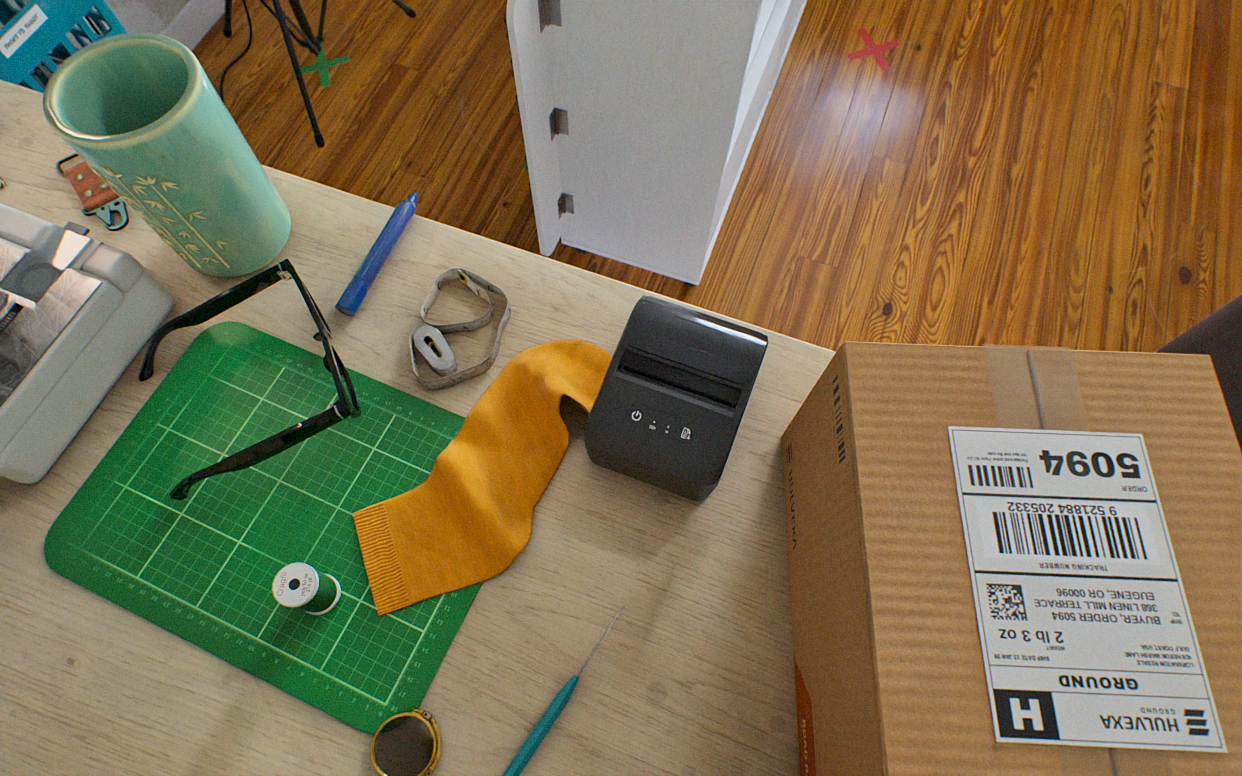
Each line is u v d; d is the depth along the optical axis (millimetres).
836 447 398
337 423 537
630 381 487
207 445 530
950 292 1586
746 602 487
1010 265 1614
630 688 465
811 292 1587
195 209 508
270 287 587
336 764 448
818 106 1803
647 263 1541
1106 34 1901
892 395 381
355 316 576
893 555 347
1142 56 1869
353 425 536
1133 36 1898
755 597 488
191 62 467
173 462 525
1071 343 1535
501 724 457
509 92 1824
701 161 1213
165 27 1800
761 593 489
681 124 1156
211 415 539
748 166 1727
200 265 569
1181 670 326
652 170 1276
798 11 1827
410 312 577
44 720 459
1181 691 322
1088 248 1631
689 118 1138
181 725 457
